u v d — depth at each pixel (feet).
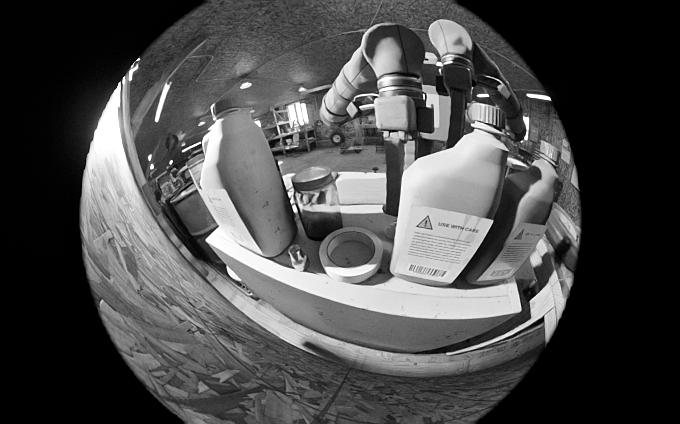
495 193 0.232
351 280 0.668
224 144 0.472
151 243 0.525
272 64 5.013
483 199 0.258
